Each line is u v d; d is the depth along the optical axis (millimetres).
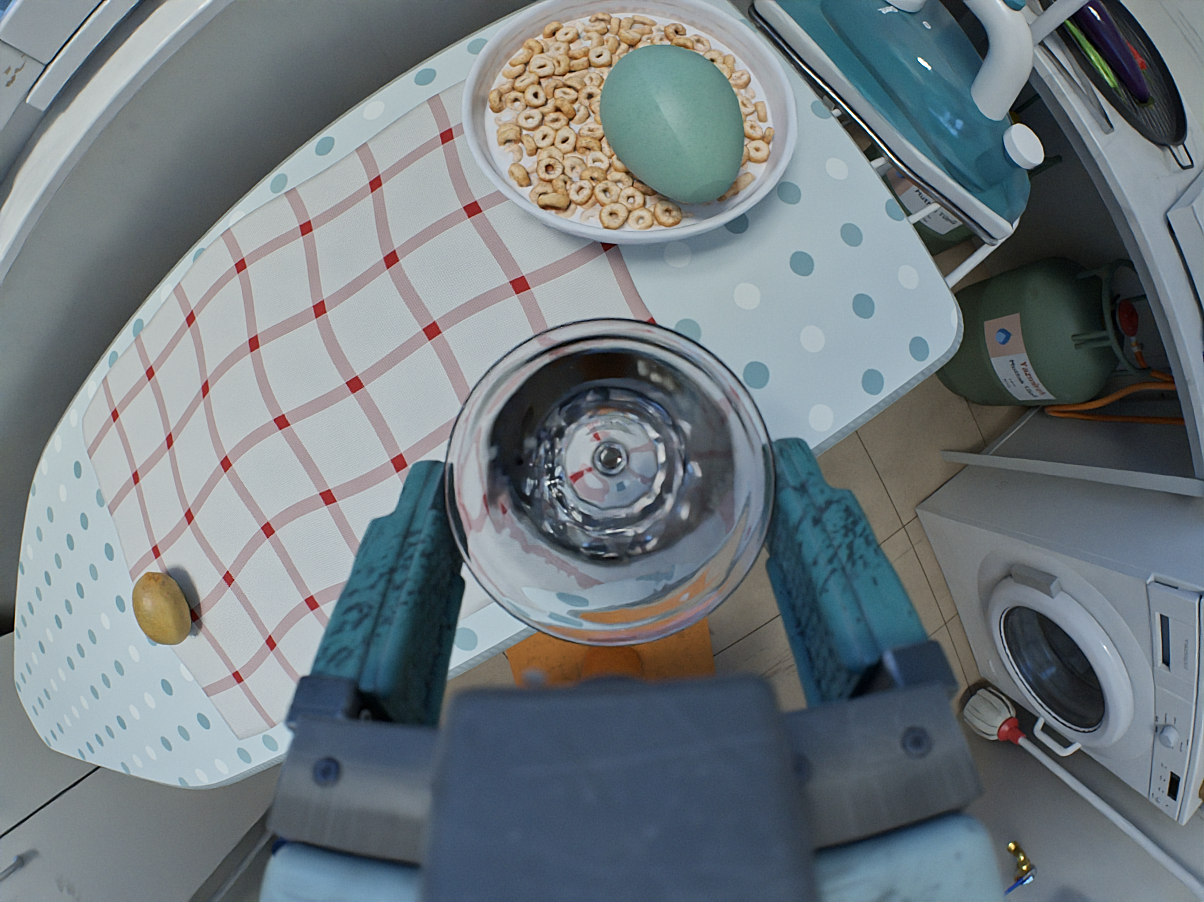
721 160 179
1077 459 797
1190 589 368
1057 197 766
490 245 279
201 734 302
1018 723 1003
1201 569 364
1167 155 335
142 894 414
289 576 291
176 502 290
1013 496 880
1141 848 425
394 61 322
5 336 221
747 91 229
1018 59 163
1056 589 662
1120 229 389
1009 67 171
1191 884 234
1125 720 514
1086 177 657
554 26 221
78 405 287
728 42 226
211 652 296
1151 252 348
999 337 829
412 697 93
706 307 280
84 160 185
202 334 283
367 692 78
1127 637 509
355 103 341
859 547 98
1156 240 344
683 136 172
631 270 280
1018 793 816
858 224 276
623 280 279
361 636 86
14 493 356
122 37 139
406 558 104
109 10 111
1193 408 372
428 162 276
